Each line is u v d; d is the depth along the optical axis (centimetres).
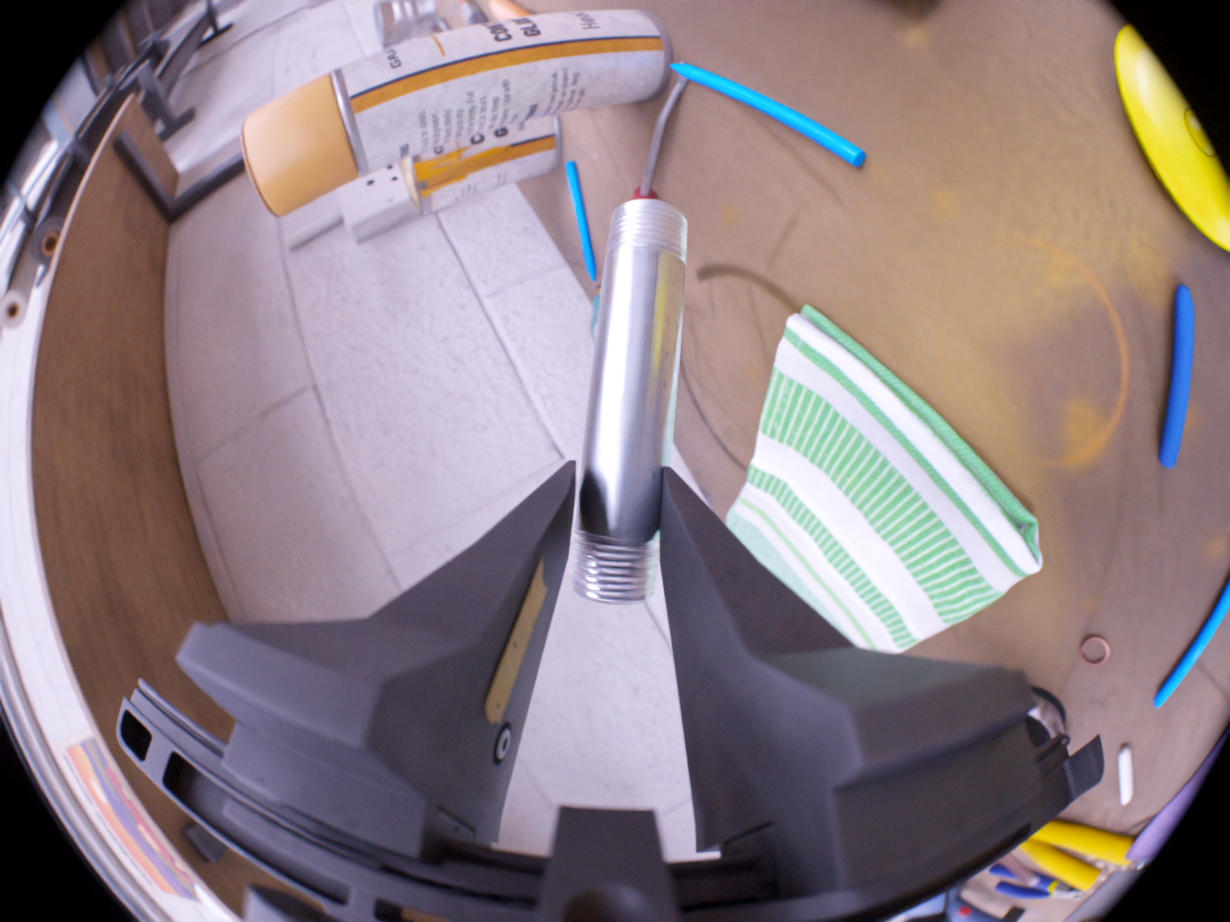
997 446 13.4
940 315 13.7
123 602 16.1
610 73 16.5
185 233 36.1
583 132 28.5
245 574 33.3
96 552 14.5
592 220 35.4
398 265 42.7
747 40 12.8
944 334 13.9
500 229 46.0
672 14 14.5
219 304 36.7
